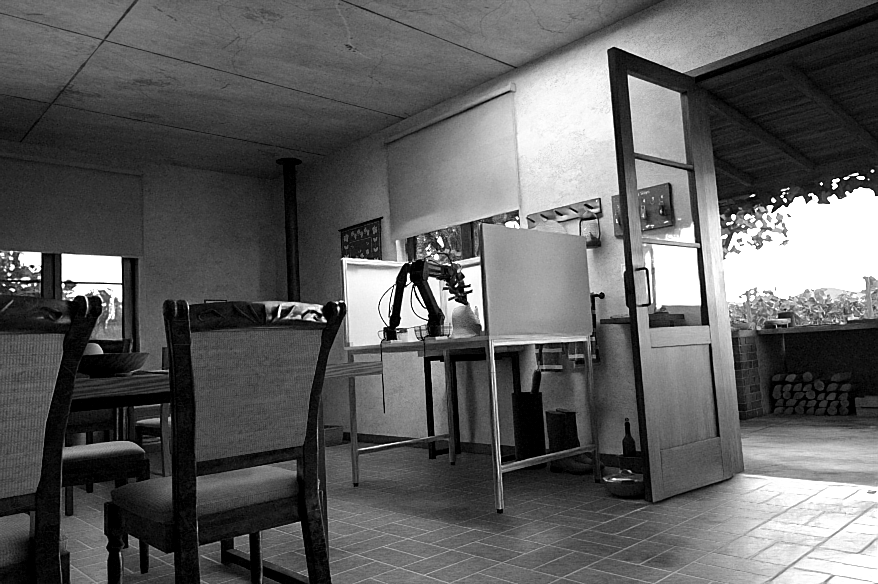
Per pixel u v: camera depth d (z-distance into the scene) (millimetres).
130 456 2545
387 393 5812
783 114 5617
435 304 3532
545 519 2985
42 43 4047
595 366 4261
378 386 5907
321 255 6625
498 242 3308
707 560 2312
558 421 4070
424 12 3942
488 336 3198
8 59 4225
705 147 3918
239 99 5078
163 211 6513
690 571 2213
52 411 1258
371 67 4651
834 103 5349
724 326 3835
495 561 2435
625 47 4149
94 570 2612
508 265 3341
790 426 5474
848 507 2891
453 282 3725
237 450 1587
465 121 5155
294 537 2928
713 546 2462
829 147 6359
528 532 2791
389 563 2484
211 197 6870
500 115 4887
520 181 4752
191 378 1499
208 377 1519
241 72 4610
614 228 4159
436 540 2752
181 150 6192
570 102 4447
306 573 2424
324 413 6527
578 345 4225
